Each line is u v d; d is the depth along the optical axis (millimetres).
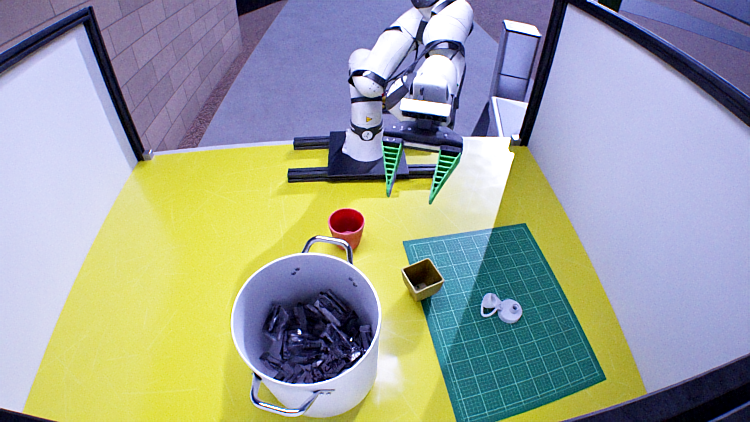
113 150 1212
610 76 908
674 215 709
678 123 670
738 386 123
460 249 1115
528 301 982
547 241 1147
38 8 1059
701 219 621
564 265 1076
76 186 986
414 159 1431
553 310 958
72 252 954
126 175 1317
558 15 1088
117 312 893
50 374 719
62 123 894
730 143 526
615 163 940
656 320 761
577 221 1171
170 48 2450
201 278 1005
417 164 1343
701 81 549
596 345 874
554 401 771
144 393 739
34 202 782
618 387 779
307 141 1433
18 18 963
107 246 1065
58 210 891
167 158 1422
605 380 798
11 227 688
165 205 1217
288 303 851
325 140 1439
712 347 565
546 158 1373
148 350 824
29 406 643
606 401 756
